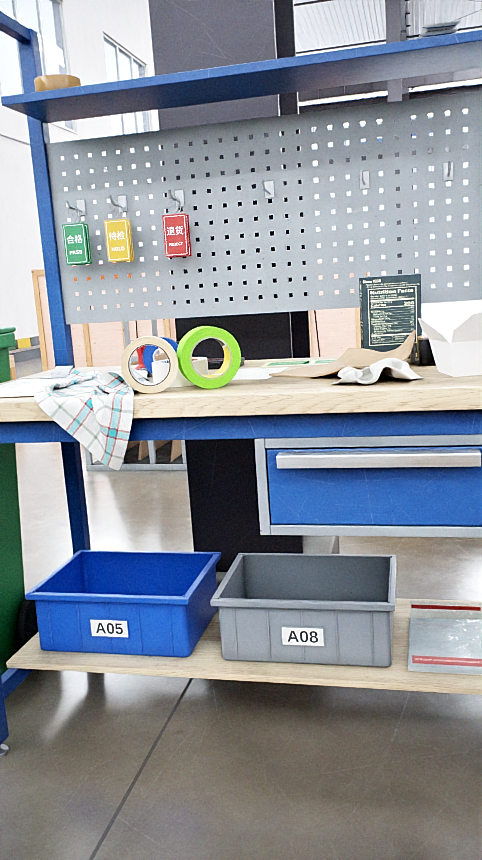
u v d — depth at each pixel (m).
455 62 1.650
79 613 1.784
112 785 1.577
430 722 1.720
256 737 1.707
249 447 2.249
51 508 3.659
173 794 1.536
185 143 1.878
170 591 2.025
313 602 1.637
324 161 1.812
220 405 1.395
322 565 1.914
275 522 1.452
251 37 2.026
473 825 1.397
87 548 2.141
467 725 1.700
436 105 1.734
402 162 1.773
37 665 1.770
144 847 1.397
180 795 1.531
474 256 1.777
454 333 1.372
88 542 2.148
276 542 2.288
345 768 1.580
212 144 1.863
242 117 2.071
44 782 1.603
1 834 1.458
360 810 1.454
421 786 1.510
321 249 1.853
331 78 1.707
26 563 2.925
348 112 1.779
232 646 1.707
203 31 2.051
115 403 1.435
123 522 3.358
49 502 3.768
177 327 2.227
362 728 1.714
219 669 1.684
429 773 1.547
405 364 1.424
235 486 2.283
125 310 1.997
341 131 1.790
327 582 1.920
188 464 2.303
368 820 1.426
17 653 1.827
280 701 1.845
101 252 1.981
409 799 1.475
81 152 1.941
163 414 1.424
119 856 1.380
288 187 1.842
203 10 2.041
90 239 1.981
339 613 1.639
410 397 1.315
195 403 1.405
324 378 1.519
